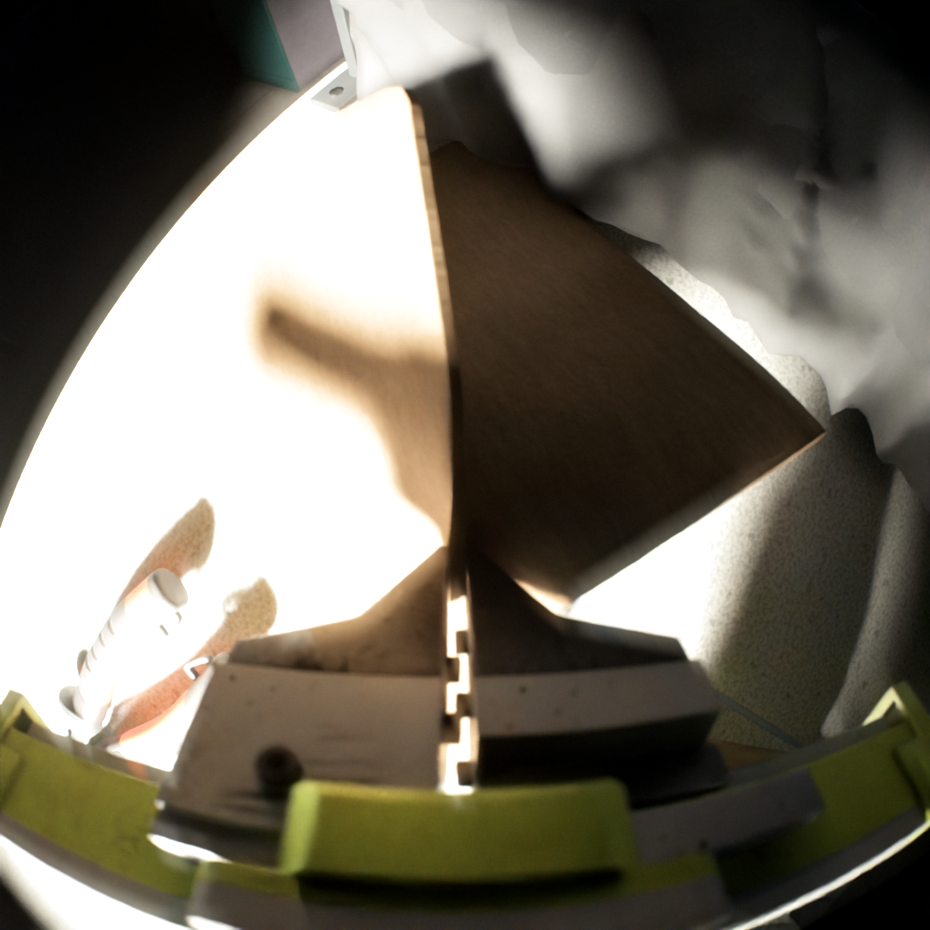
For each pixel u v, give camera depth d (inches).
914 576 7.34
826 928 5.97
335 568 6.15
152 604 6.48
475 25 4.63
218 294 5.52
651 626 7.46
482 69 5.75
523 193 7.70
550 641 3.13
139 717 7.41
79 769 2.10
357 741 2.28
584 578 4.48
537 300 6.11
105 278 42.42
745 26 2.86
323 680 2.66
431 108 6.86
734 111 3.77
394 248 3.80
